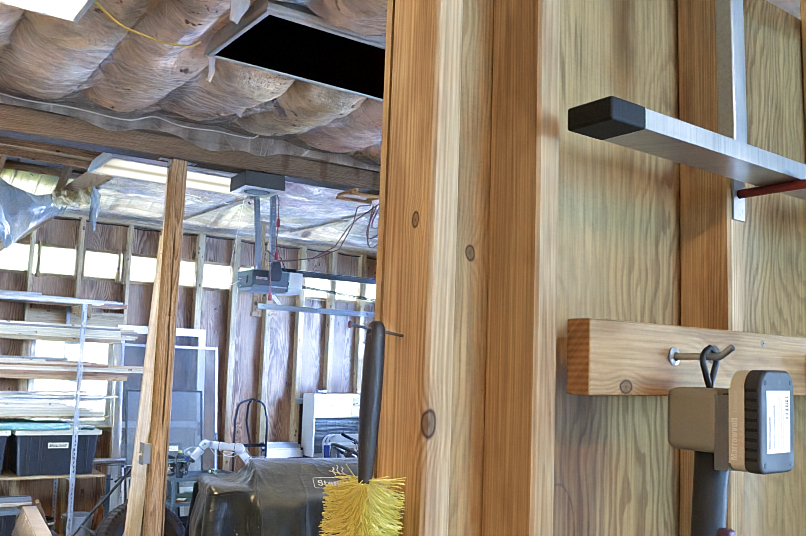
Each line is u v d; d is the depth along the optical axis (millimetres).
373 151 4857
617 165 1183
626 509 1139
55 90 3774
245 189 4699
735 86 1073
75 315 7610
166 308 4350
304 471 4668
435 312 849
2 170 7303
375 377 839
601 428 1120
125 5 3041
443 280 858
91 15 3157
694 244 1233
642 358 985
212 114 4127
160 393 4295
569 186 1118
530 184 965
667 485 1197
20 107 4007
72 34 3227
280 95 3856
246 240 8772
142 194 6695
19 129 3996
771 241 1422
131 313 8016
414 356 856
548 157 968
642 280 1197
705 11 1256
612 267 1158
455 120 885
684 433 951
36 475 6823
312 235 9536
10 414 6679
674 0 1303
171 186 4418
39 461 6828
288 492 4508
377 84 3694
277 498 4457
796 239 1475
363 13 2867
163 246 4415
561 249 1098
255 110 4255
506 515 942
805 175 1132
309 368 9156
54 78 3542
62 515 7152
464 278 993
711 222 1212
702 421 933
